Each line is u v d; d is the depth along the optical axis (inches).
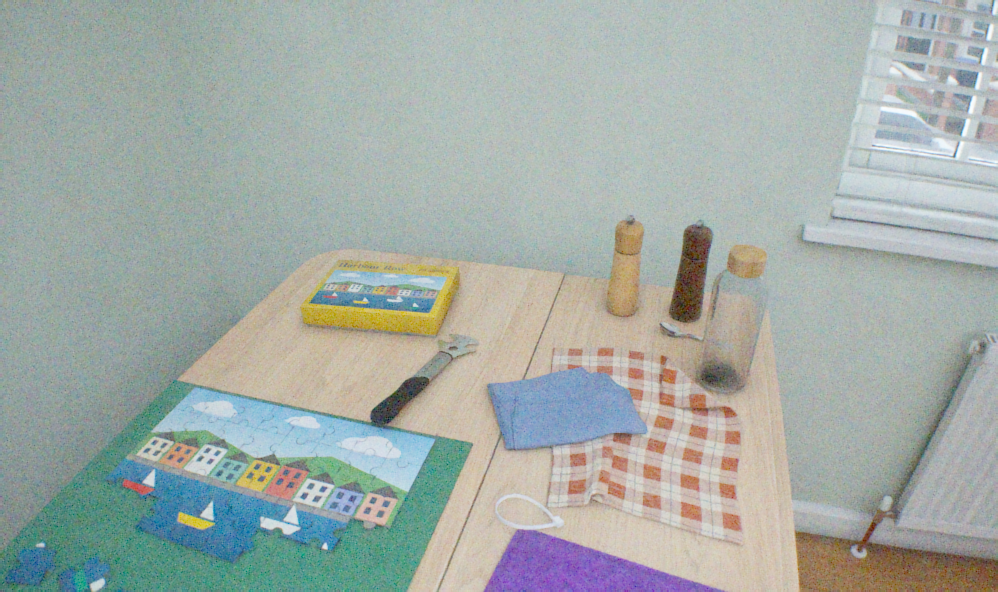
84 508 28.52
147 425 33.63
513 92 45.51
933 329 45.34
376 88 48.47
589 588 24.74
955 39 35.88
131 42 47.61
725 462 30.30
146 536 27.20
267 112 52.56
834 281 45.94
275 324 42.18
